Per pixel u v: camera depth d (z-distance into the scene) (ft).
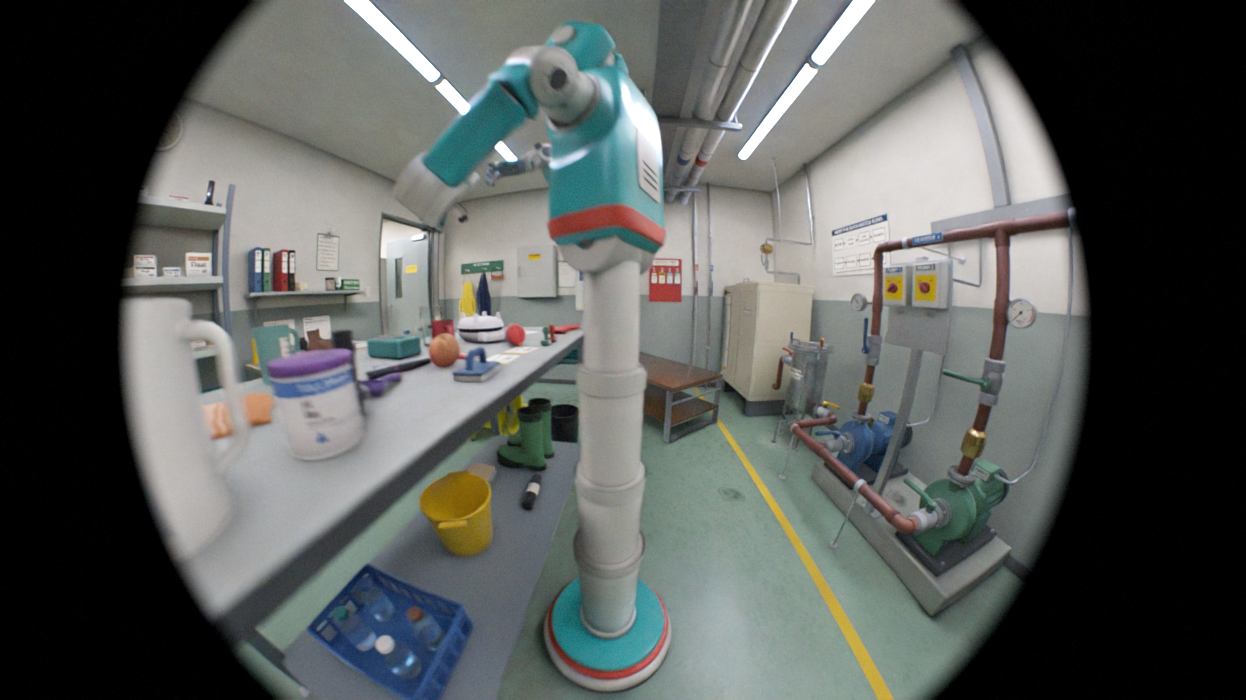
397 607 1.352
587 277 1.257
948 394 2.327
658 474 4.800
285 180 3.199
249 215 2.539
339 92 2.566
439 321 2.445
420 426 0.911
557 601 1.882
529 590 1.913
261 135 2.199
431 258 10.005
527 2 2.069
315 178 4.019
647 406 7.001
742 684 1.087
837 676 0.814
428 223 0.976
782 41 2.324
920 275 1.780
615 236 1.048
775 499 3.650
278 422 0.670
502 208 9.886
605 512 1.314
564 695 1.148
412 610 1.129
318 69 1.836
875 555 1.925
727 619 1.825
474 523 2.183
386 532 2.677
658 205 1.270
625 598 1.455
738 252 9.165
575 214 1.061
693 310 9.676
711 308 9.393
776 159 6.219
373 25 1.564
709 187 8.752
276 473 0.413
